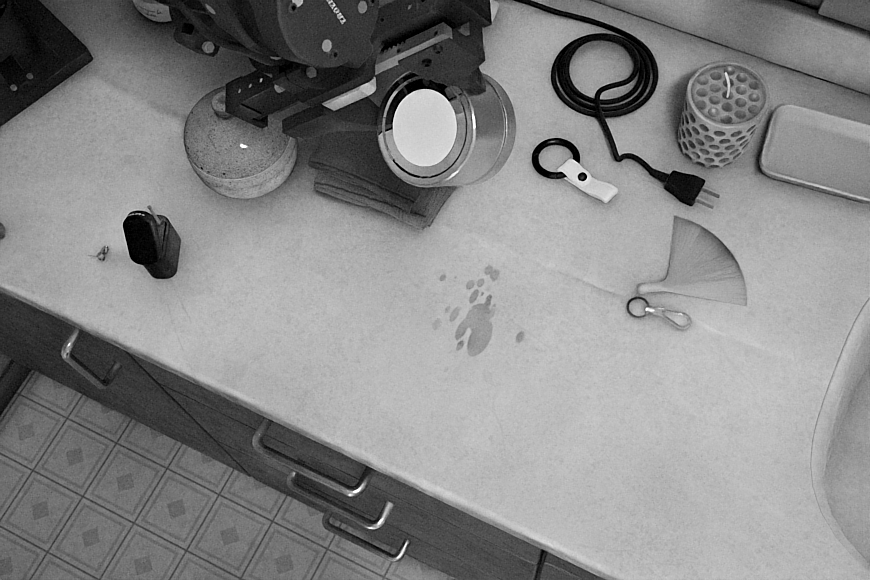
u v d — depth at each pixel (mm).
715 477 814
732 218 904
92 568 1590
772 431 826
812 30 904
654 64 968
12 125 988
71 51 1001
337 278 903
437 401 852
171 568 1583
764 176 919
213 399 1015
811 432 824
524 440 835
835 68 932
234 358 878
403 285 897
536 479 821
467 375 860
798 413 831
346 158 920
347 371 868
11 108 982
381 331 880
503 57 987
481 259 902
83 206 948
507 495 818
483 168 671
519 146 946
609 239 903
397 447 839
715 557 789
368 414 851
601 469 822
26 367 1710
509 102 676
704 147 890
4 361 1658
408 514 1097
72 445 1672
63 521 1622
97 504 1630
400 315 885
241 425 1086
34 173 965
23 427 1689
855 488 931
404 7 567
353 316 888
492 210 921
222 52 1009
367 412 852
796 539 791
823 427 827
